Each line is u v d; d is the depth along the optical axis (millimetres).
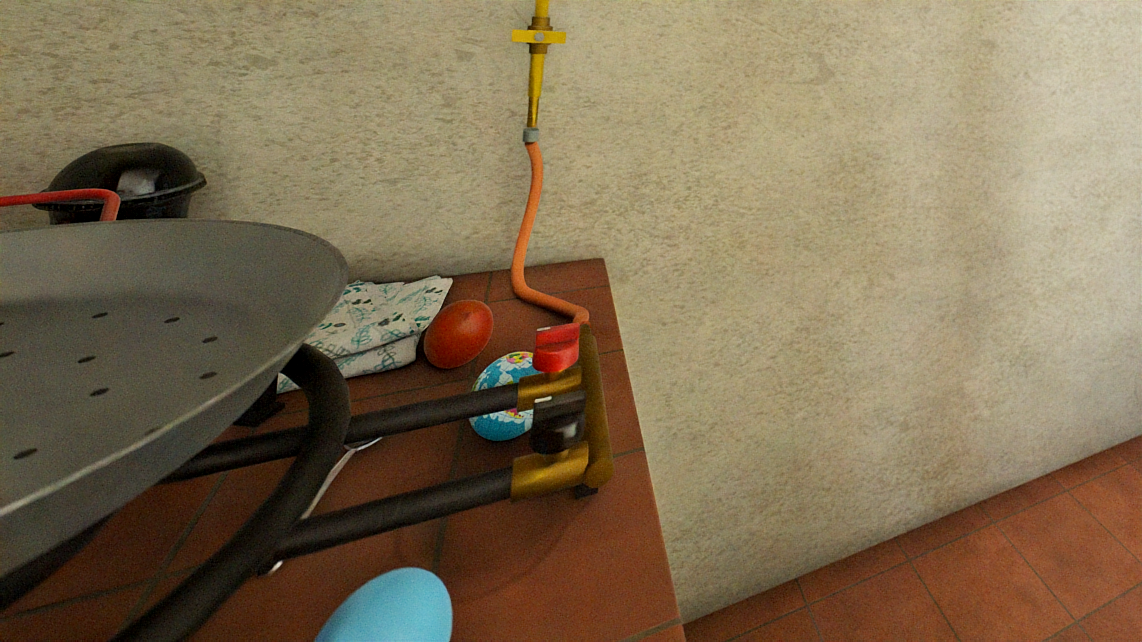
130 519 396
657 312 880
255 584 361
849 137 1025
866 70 1038
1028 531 1127
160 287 444
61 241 439
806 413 1000
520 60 788
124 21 617
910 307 1095
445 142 751
